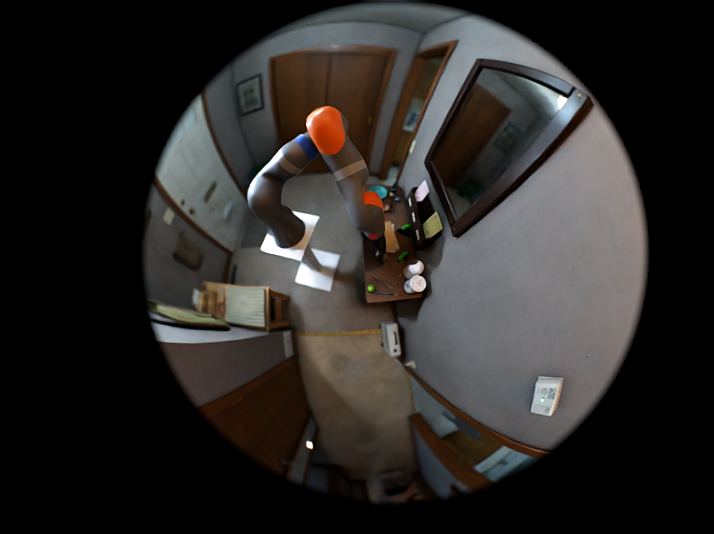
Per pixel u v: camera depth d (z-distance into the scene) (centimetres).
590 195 9.1
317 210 179.8
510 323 30.9
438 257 71.7
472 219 45.1
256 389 32.9
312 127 27.9
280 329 99.7
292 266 142.8
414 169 94.6
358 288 155.0
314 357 111.2
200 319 25.6
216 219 83.9
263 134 103.4
